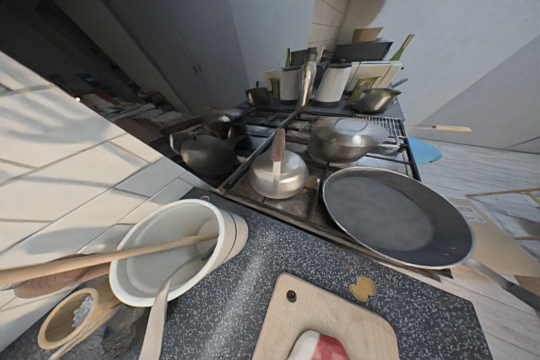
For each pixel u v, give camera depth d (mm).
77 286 224
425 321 174
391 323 174
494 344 586
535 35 817
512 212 984
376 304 187
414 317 177
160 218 173
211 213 263
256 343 170
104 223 218
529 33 819
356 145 309
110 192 207
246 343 170
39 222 159
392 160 398
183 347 171
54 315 171
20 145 128
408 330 169
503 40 871
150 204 276
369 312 175
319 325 169
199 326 183
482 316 645
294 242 251
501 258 629
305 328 168
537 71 962
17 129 123
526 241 851
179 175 308
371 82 692
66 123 145
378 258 252
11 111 118
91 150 170
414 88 1249
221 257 145
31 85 120
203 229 273
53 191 158
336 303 182
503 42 877
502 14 800
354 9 989
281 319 175
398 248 231
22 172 135
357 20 1028
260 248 248
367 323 168
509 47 885
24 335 187
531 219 942
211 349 168
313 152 417
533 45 883
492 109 1222
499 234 701
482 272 177
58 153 149
